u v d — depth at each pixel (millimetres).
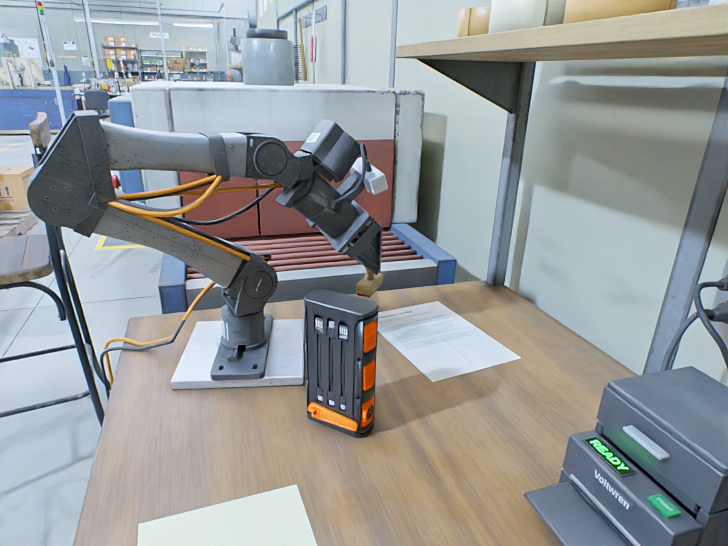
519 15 621
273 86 1344
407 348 820
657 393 480
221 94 1139
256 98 1164
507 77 920
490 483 550
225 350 752
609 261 852
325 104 1215
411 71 1540
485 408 675
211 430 622
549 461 584
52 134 10416
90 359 1785
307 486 540
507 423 647
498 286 1074
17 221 3990
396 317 925
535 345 839
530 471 568
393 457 584
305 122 1217
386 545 474
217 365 713
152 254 3708
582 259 913
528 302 1000
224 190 681
